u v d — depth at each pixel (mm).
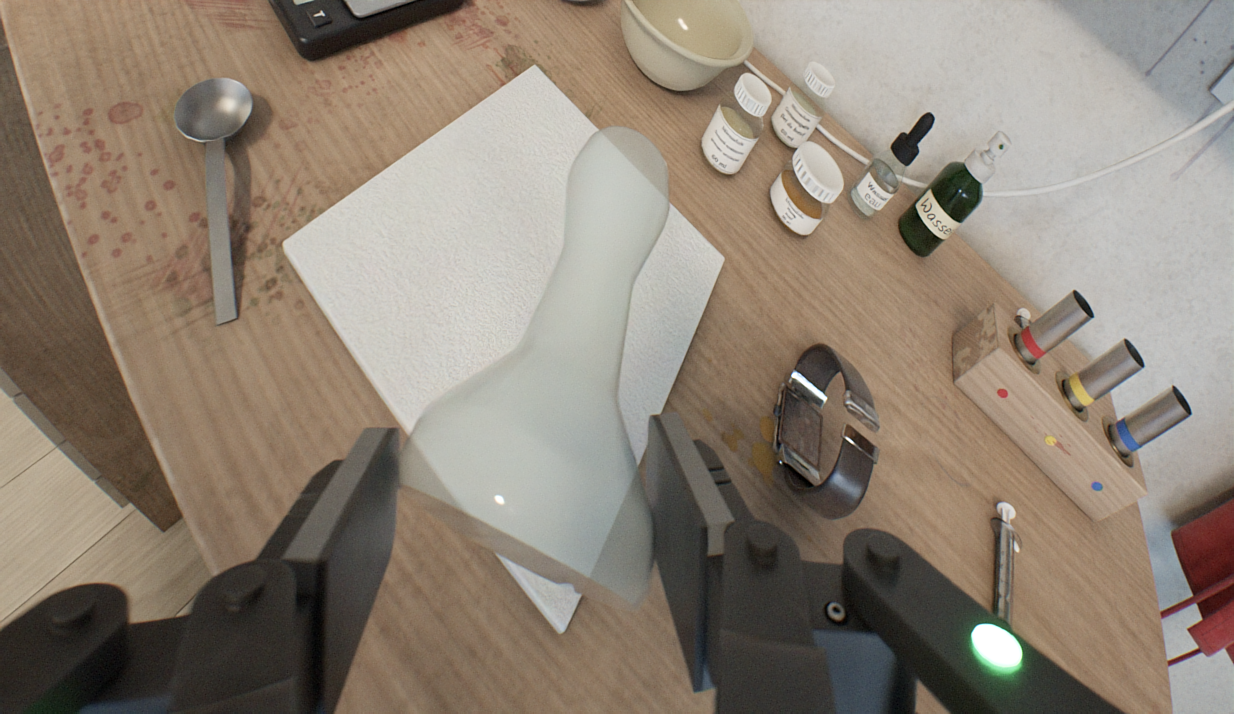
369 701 141
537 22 423
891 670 55
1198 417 407
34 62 216
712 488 79
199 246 205
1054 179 440
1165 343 413
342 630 63
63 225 353
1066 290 458
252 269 210
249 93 251
